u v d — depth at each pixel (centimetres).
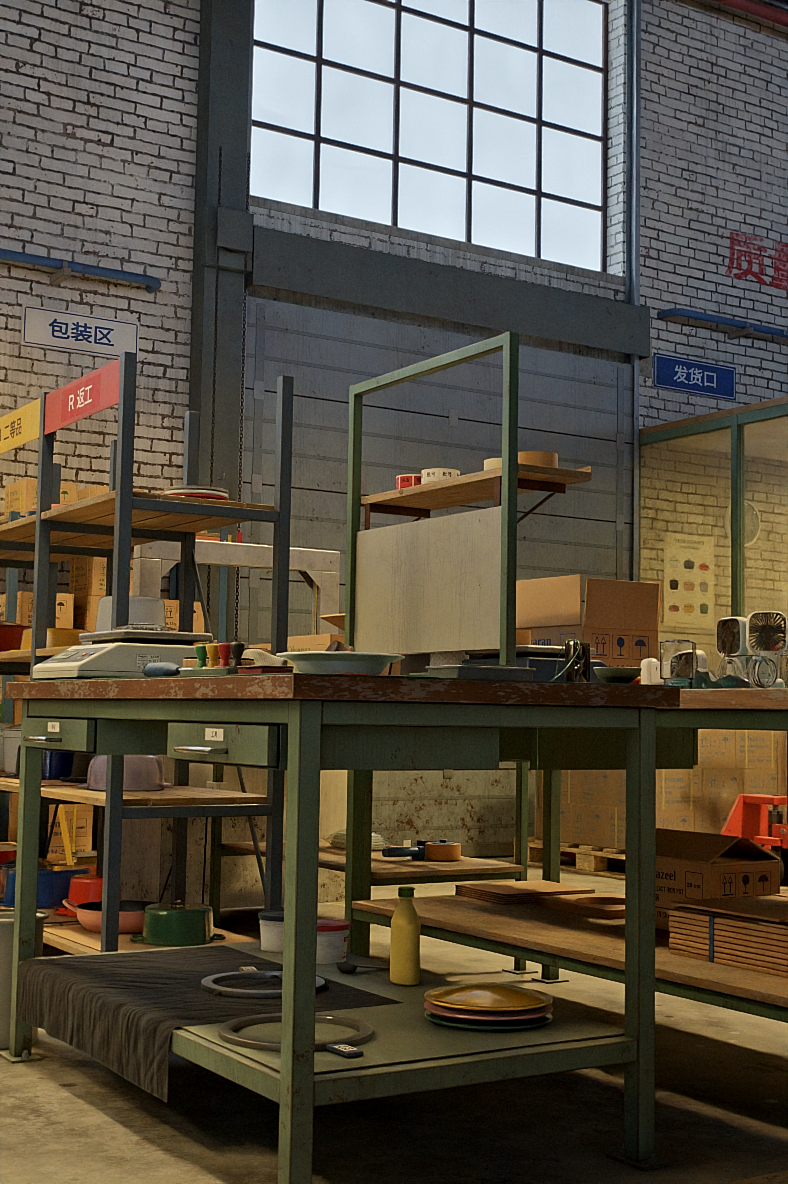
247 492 777.2
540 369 884.4
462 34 900.9
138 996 300.4
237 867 544.5
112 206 755.9
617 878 747.5
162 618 438.9
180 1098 309.9
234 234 761.7
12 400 722.6
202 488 416.4
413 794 820.1
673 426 894.5
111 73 759.9
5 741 515.3
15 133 731.2
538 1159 271.5
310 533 795.5
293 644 519.4
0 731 533.3
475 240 897.0
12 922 351.8
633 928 273.3
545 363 886.7
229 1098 310.6
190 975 325.3
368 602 420.2
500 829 849.6
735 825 735.9
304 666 278.4
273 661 344.0
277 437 421.1
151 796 404.0
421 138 880.4
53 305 736.3
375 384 420.9
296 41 839.0
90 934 422.6
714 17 990.3
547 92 933.3
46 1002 324.0
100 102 755.8
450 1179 258.9
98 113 754.9
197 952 356.5
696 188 972.4
